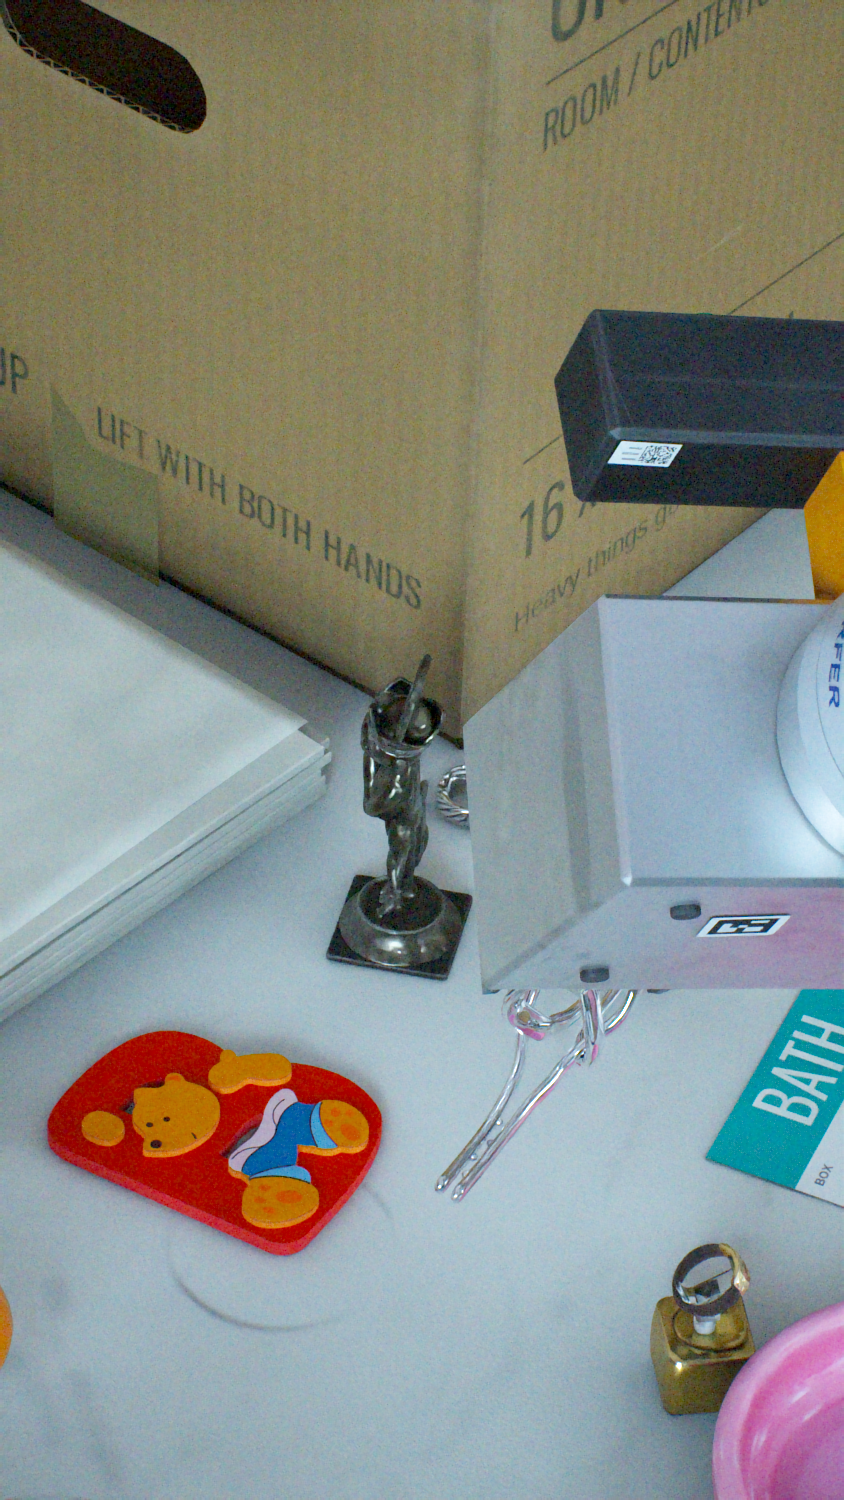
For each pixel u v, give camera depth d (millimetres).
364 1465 1175
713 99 1340
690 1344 1181
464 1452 1180
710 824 826
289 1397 1192
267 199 1320
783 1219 1249
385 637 1392
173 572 1450
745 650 839
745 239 1397
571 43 1257
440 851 1363
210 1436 1181
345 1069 1289
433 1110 1277
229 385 1378
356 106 1273
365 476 1357
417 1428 1185
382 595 1382
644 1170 1262
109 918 1312
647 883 820
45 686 1374
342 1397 1193
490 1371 1202
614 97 1291
